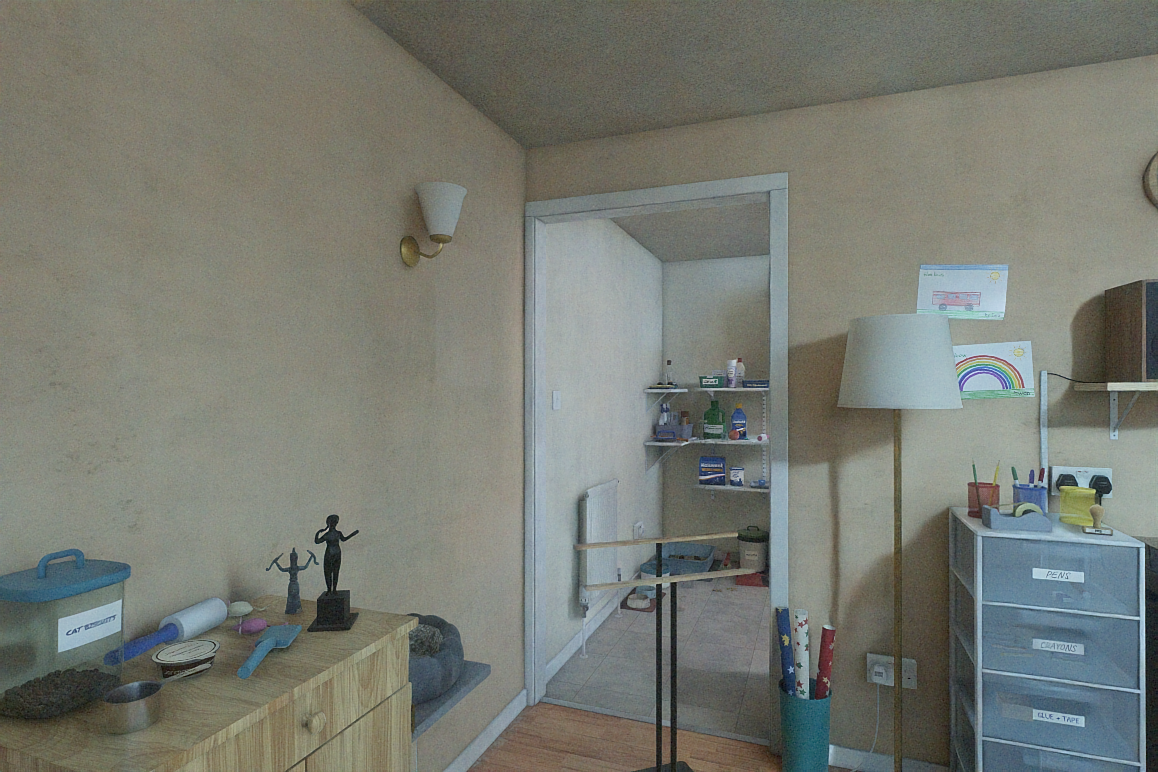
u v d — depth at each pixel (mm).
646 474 4460
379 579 1728
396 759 1164
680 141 2375
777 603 2227
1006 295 1999
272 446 1388
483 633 2268
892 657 2098
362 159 1665
